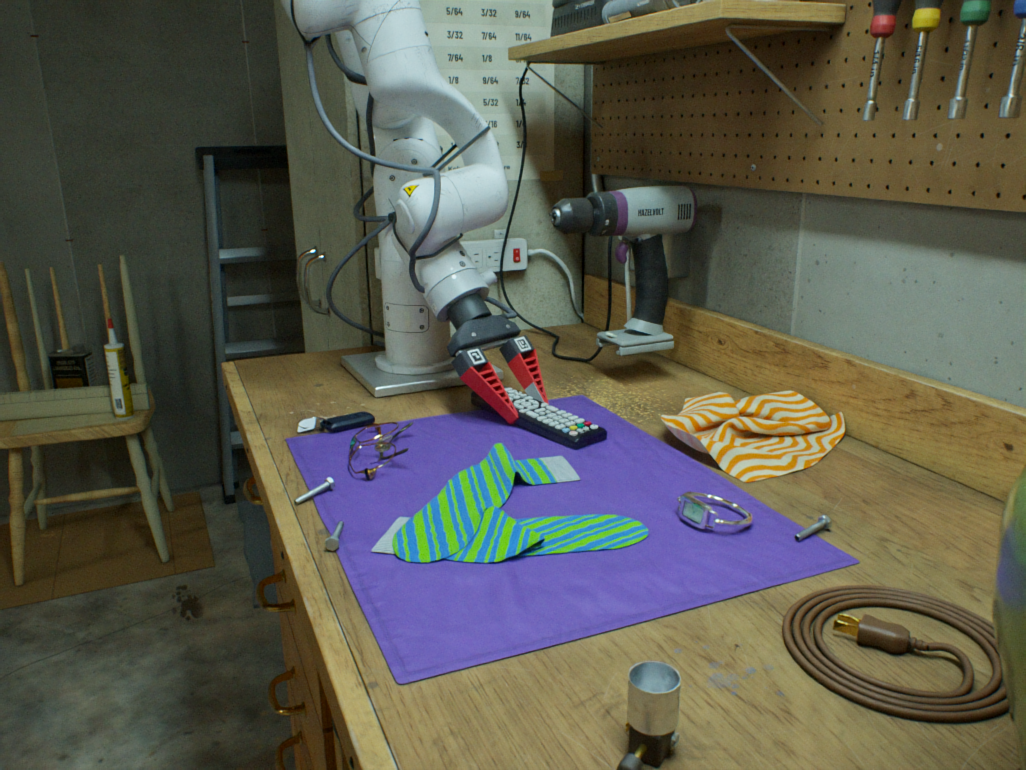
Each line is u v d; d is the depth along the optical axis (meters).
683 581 0.658
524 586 0.653
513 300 1.519
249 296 2.929
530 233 1.497
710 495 0.790
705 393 1.124
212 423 3.064
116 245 2.785
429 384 1.146
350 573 0.676
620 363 1.271
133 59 2.663
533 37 1.404
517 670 0.554
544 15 1.401
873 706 0.512
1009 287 0.784
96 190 2.720
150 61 2.682
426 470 0.878
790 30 0.946
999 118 0.745
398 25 0.930
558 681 0.543
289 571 0.715
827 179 0.942
